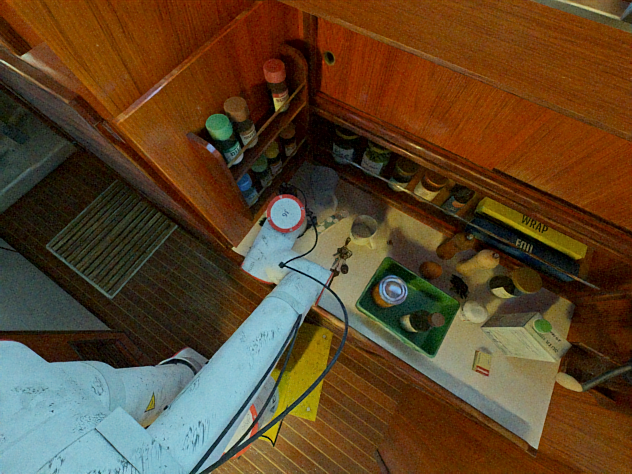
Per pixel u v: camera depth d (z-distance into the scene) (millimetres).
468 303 691
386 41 363
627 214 481
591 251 786
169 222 1818
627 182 439
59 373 238
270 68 466
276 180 686
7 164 1849
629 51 214
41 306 1289
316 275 484
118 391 287
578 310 724
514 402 653
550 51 251
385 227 828
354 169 892
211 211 583
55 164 1953
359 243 780
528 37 249
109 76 309
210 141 467
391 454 1198
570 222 517
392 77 506
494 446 730
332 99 630
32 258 1720
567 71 262
